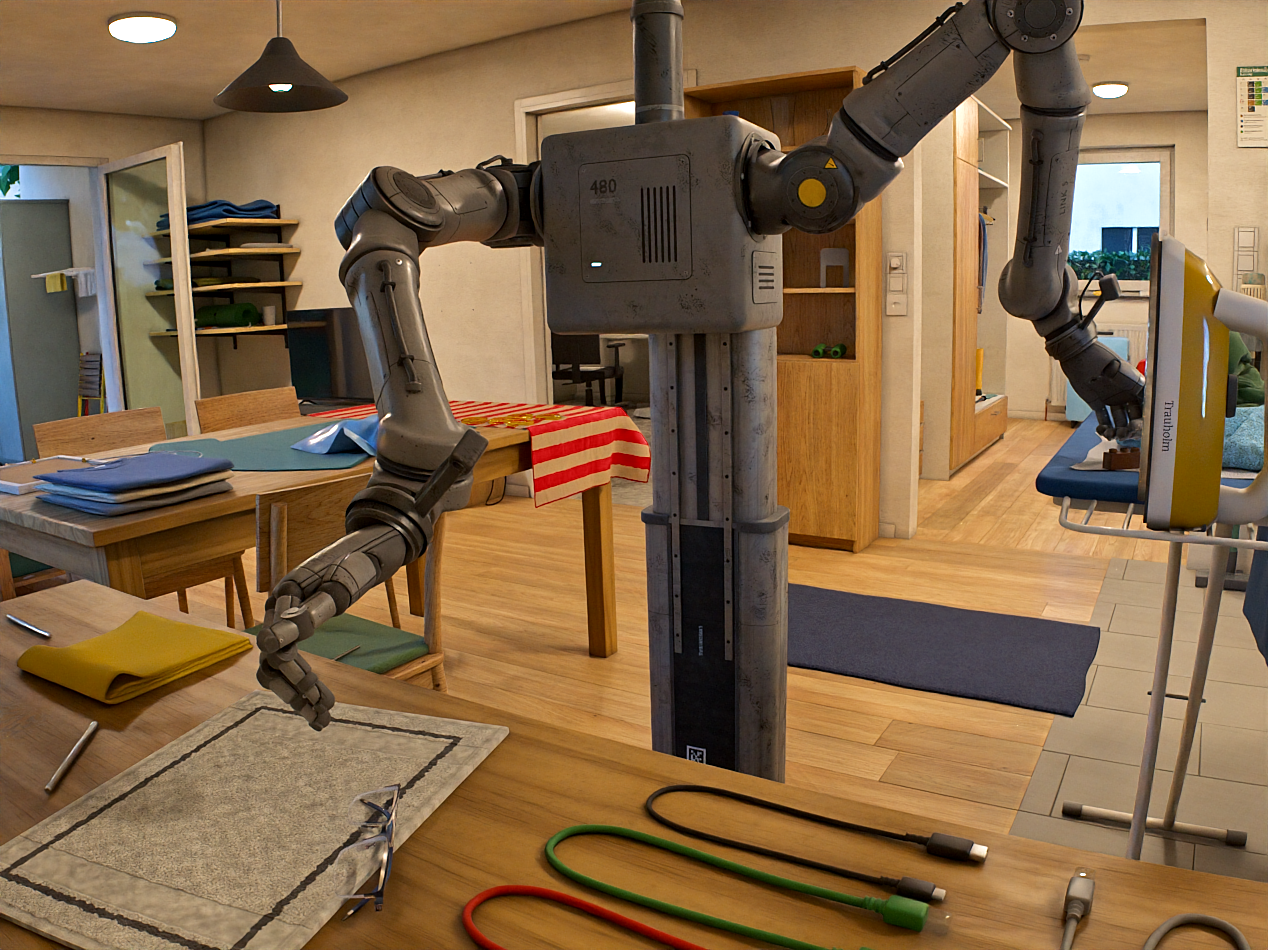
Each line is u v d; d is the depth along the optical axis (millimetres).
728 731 1362
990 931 457
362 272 823
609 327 1112
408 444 692
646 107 1087
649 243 1066
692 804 602
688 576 1341
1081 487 981
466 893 509
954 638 2871
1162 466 827
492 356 5094
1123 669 2570
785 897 499
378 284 809
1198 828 1712
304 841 552
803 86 3770
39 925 450
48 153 5210
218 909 480
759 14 3947
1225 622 2869
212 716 737
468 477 739
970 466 5625
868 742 2241
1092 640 2775
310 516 1412
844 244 3916
